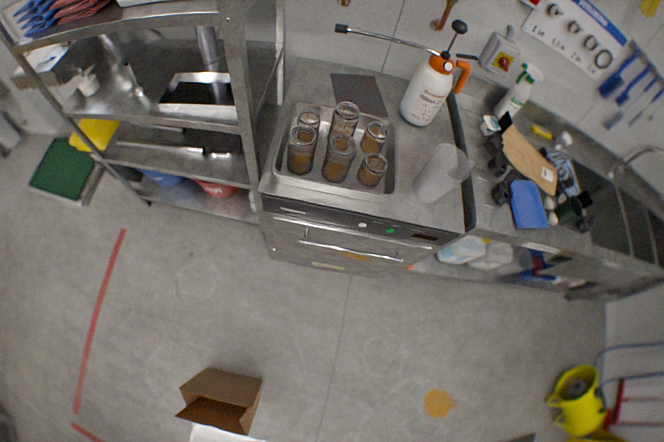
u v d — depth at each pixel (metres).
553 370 1.046
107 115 0.758
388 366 1.212
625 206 0.746
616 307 1.025
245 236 1.522
